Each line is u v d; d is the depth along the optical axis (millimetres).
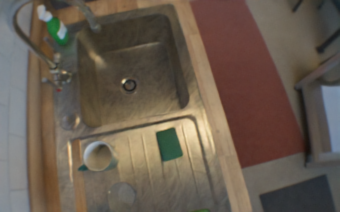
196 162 613
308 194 1388
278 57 1734
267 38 1795
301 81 1537
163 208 576
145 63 905
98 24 494
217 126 641
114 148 583
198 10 1894
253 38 1790
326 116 1317
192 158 617
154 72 891
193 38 740
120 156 623
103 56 921
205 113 651
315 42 1780
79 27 765
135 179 599
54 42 746
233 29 1822
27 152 568
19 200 487
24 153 556
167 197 585
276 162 1471
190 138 635
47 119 659
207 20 1856
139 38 889
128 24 800
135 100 854
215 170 599
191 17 769
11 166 490
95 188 596
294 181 1425
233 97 1626
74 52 731
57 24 670
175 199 583
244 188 584
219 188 583
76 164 614
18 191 493
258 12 1887
